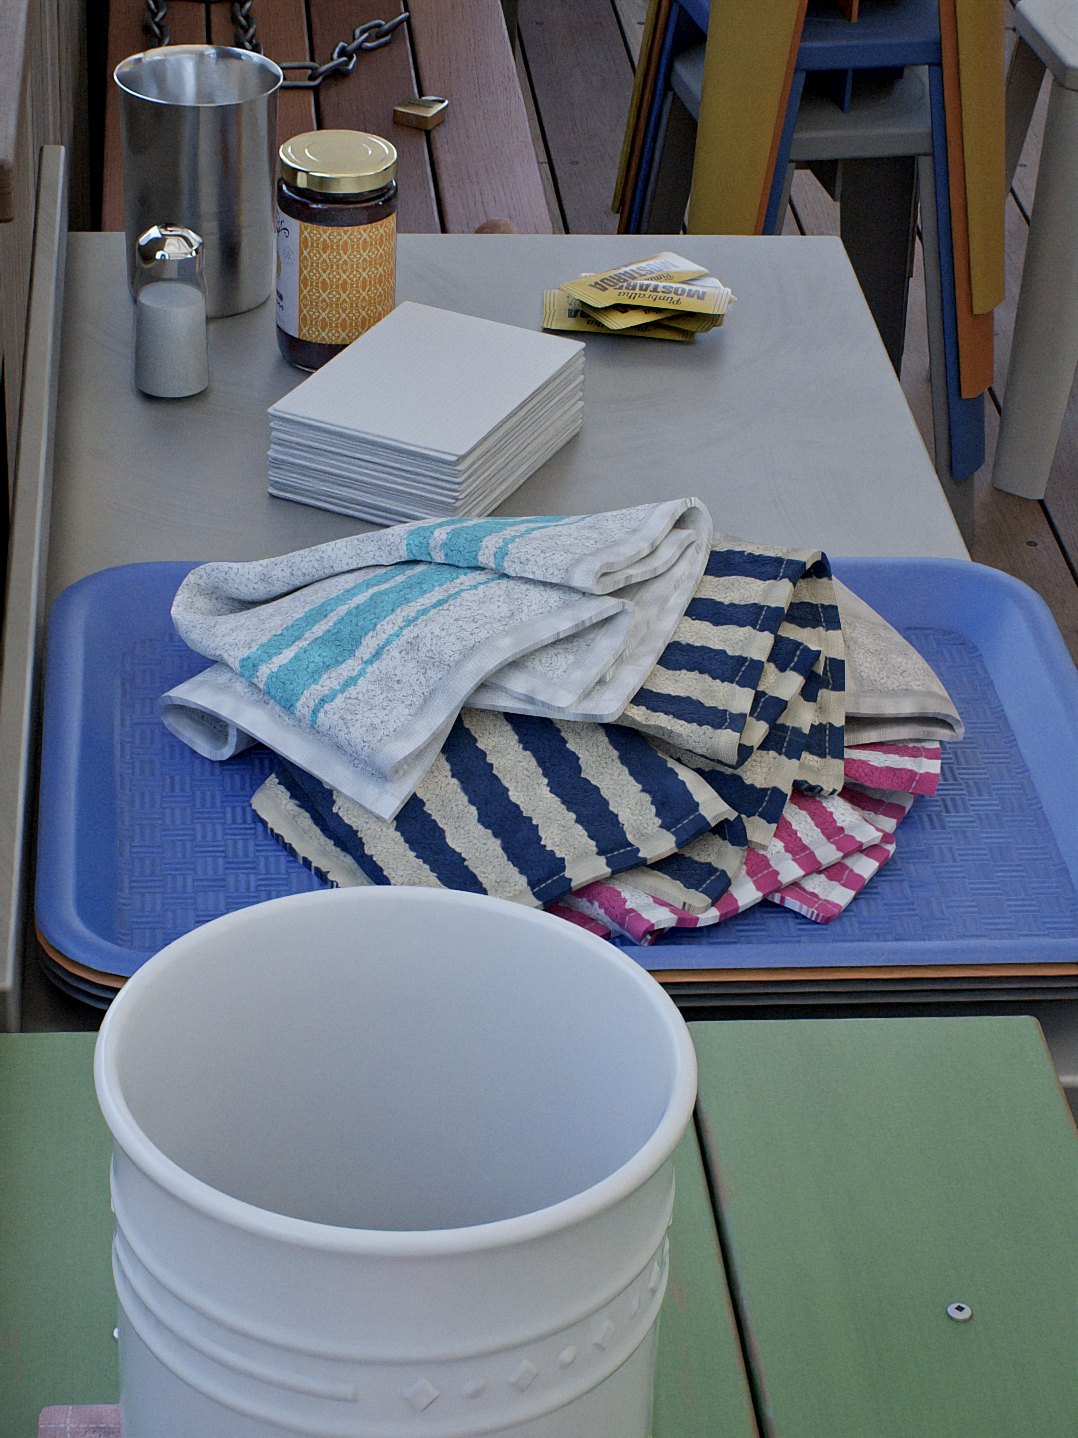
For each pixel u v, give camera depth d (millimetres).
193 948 922
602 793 1346
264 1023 948
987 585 1538
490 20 3530
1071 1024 1327
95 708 1430
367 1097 975
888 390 1793
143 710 1454
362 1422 855
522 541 1384
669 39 3436
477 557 1384
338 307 1751
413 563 1405
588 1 4913
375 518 1641
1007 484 3679
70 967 1271
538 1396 865
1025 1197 1156
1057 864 1385
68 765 1375
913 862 1381
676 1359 1081
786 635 1390
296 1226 825
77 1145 1157
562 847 1325
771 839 1349
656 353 1818
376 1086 973
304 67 3347
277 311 1776
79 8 3610
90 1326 1082
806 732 1373
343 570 1421
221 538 1626
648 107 3495
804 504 1681
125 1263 885
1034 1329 1100
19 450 1584
